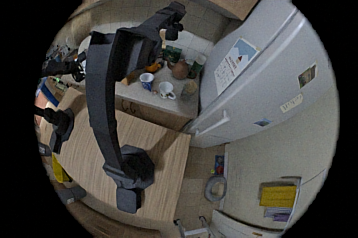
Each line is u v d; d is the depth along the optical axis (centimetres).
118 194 17.9
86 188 13.1
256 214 40.7
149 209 22.2
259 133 97.6
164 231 54.9
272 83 20.9
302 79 12.6
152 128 39.8
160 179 31.0
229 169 127.0
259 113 37.3
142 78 47.0
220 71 43.0
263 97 27.6
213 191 109.0
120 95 43.1
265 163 73.1
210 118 48.5
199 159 132.7
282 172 46.3
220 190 108.2
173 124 80.7
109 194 18.5
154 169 32.1
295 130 47.7
